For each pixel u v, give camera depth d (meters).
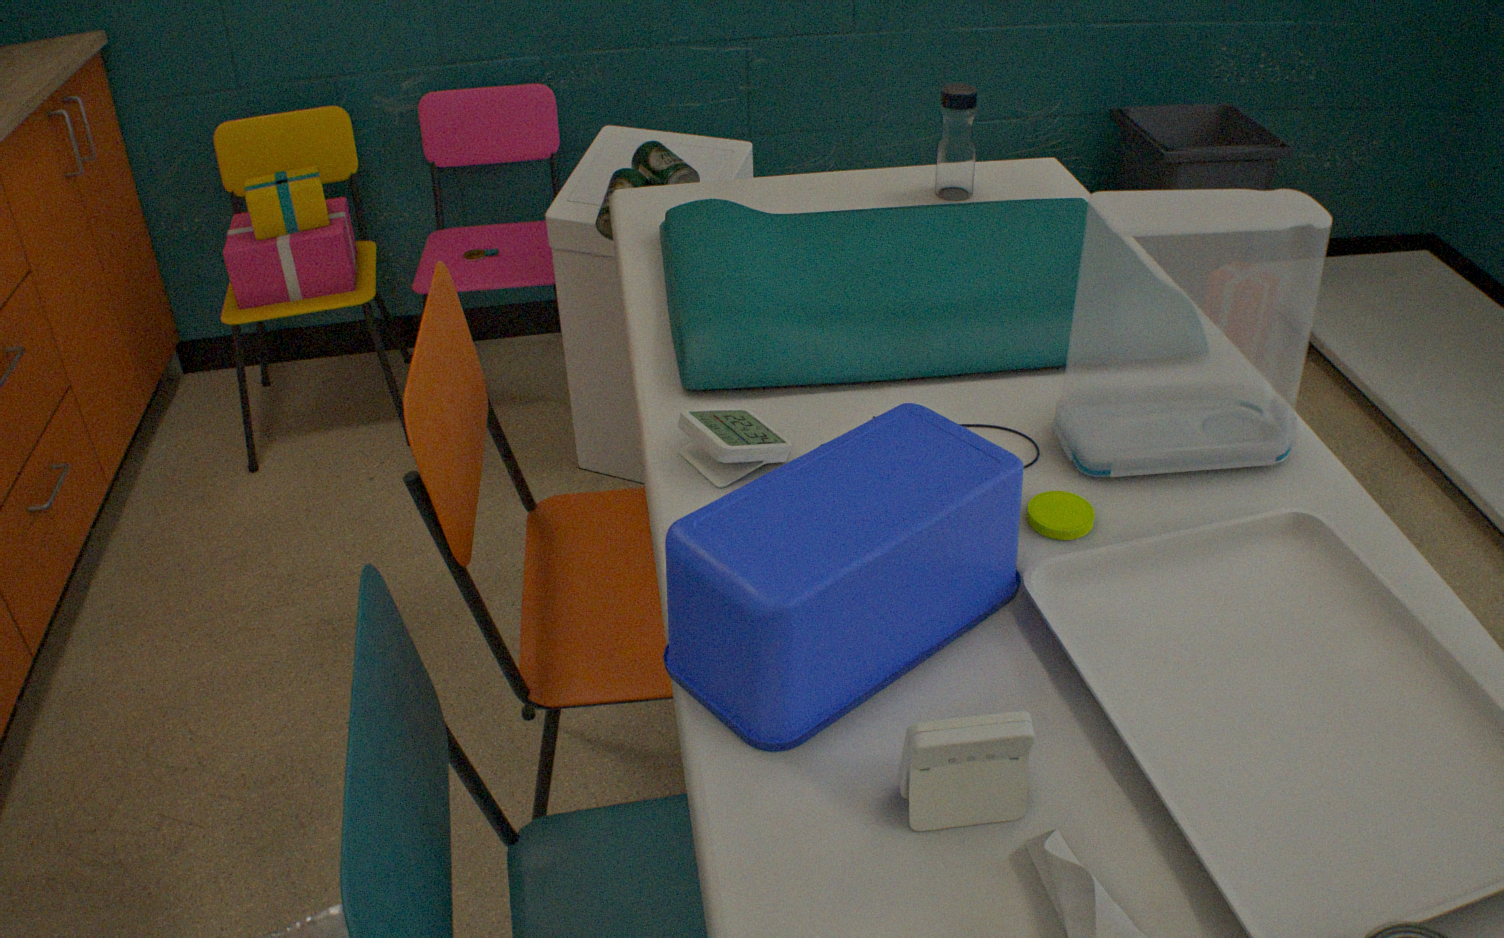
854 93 2.734
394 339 2.810
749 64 2.661
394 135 2.630
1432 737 0.876
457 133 2.568
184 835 1.736
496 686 1.993
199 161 2.587
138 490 2.475
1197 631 0.986
